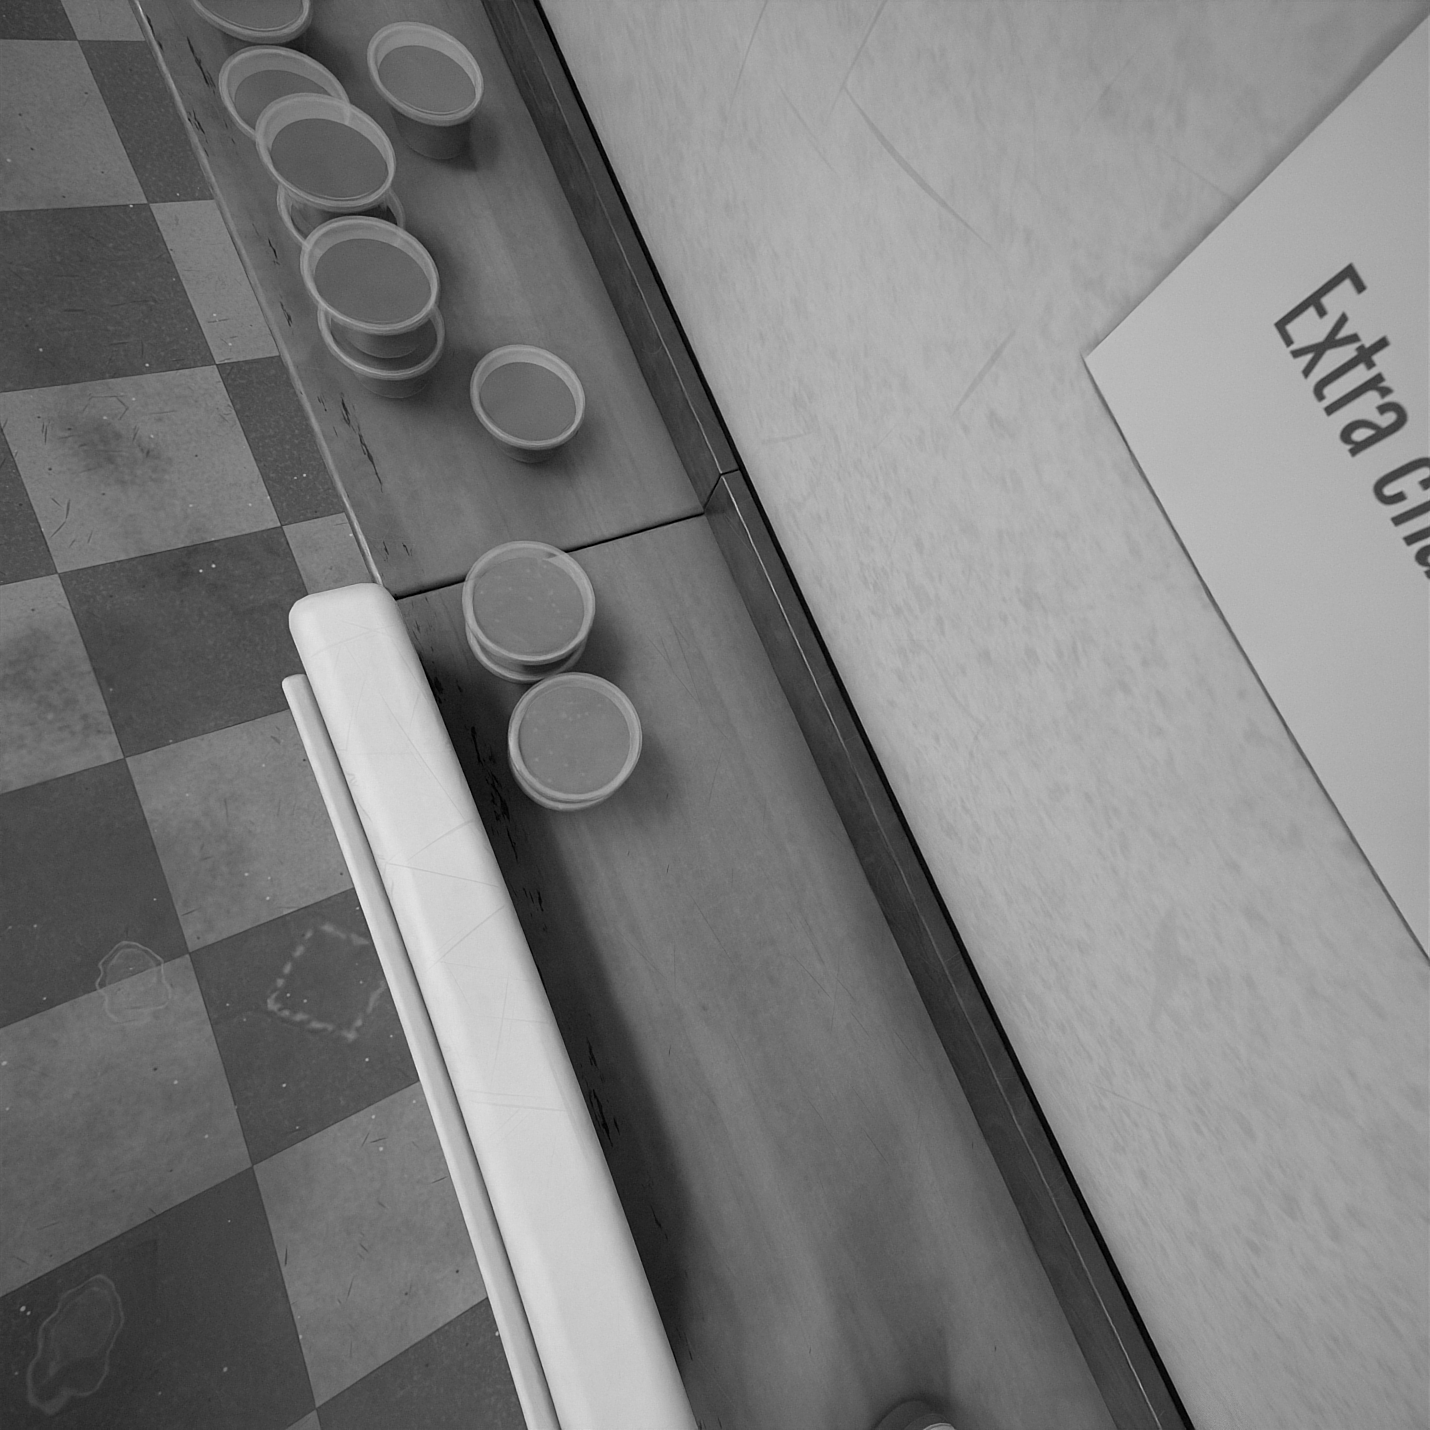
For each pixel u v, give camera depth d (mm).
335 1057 1218
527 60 535
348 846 361
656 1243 413
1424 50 174
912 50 284
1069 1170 431
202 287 1460
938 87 279
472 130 549
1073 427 272
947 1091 469
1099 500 272
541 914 437
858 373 362
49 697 1245
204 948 1212
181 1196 1140
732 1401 406
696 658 497
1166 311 232
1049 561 299
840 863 487
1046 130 249
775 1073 447
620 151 498
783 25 337
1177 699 271
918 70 284
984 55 260
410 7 560
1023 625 322
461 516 481
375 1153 1202
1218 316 220
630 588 497
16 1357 1070
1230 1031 302
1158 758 286
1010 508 308
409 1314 1169
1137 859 311
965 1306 444
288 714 1318
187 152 1515
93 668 1269
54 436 1339
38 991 1157
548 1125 329
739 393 464
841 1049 460
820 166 342
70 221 1432
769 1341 416
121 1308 1101
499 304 523
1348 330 197
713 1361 408
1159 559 260
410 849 340
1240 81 204
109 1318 1096
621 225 507
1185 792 281
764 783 488
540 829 448
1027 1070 433
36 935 1171
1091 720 307
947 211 291
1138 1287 413
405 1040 1245
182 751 1269
